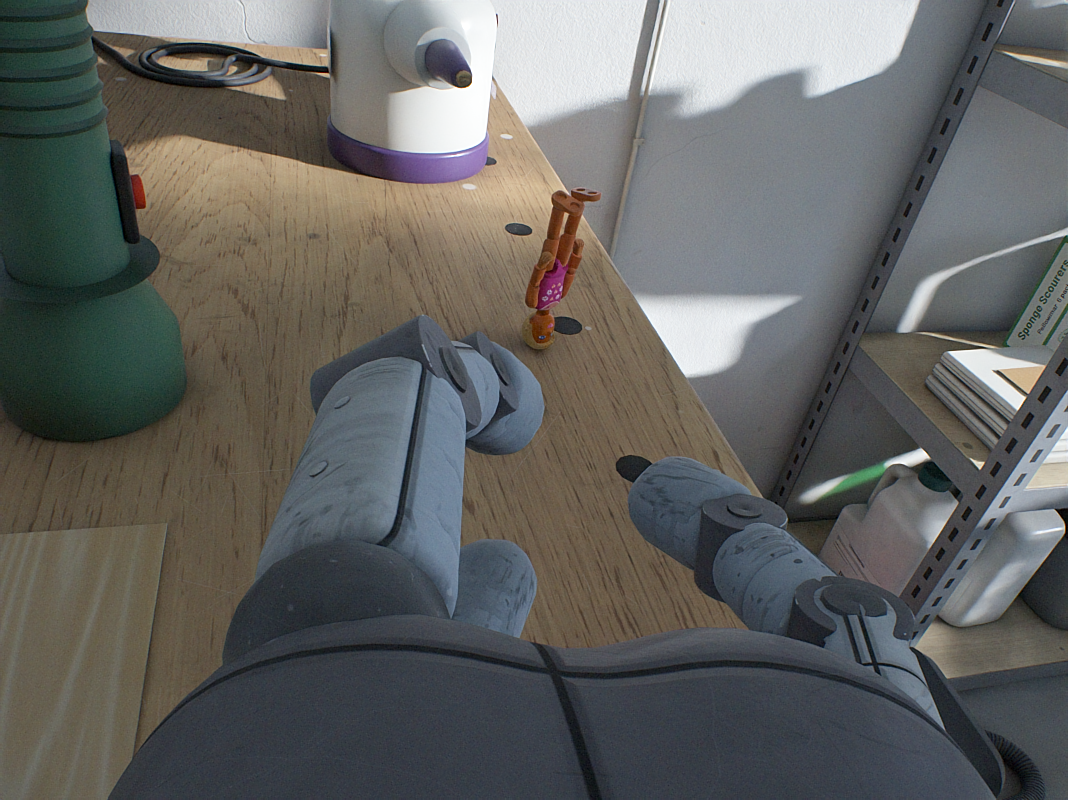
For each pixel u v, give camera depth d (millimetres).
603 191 1009
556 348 434
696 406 410
